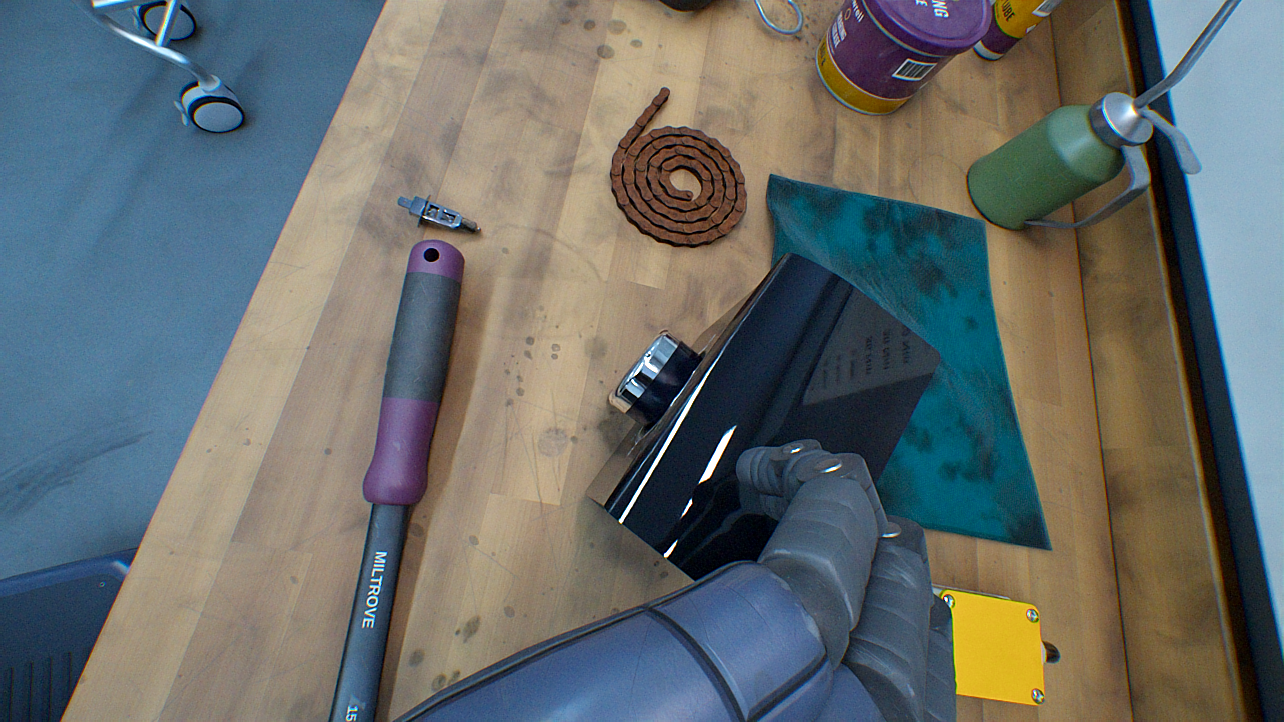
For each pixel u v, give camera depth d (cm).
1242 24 34.3
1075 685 34.1
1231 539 33.0
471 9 39.6
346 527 28.1
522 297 33.9
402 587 27.8
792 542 7.7
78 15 124.1
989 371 39.6
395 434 27.0
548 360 33.0
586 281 35.1
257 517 27.4
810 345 20.2
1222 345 31.4
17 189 110.5
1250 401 29.6
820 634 6.3
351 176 33.8
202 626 25.6
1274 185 30.7
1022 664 30.4
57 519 96.0
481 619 28.2
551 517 30.4
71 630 73.3
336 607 27.0
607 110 39.5
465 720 5.3
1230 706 29.8
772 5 46.5
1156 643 33.8
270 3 135.6
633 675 5.6
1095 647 35.1
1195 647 31.9
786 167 41.5
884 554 10.1
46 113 116.2
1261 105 32.2
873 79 41.4
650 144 39.4
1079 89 49.0
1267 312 29.7
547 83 39.1
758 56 44.4
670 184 38.0
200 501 27.1
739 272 37.8
